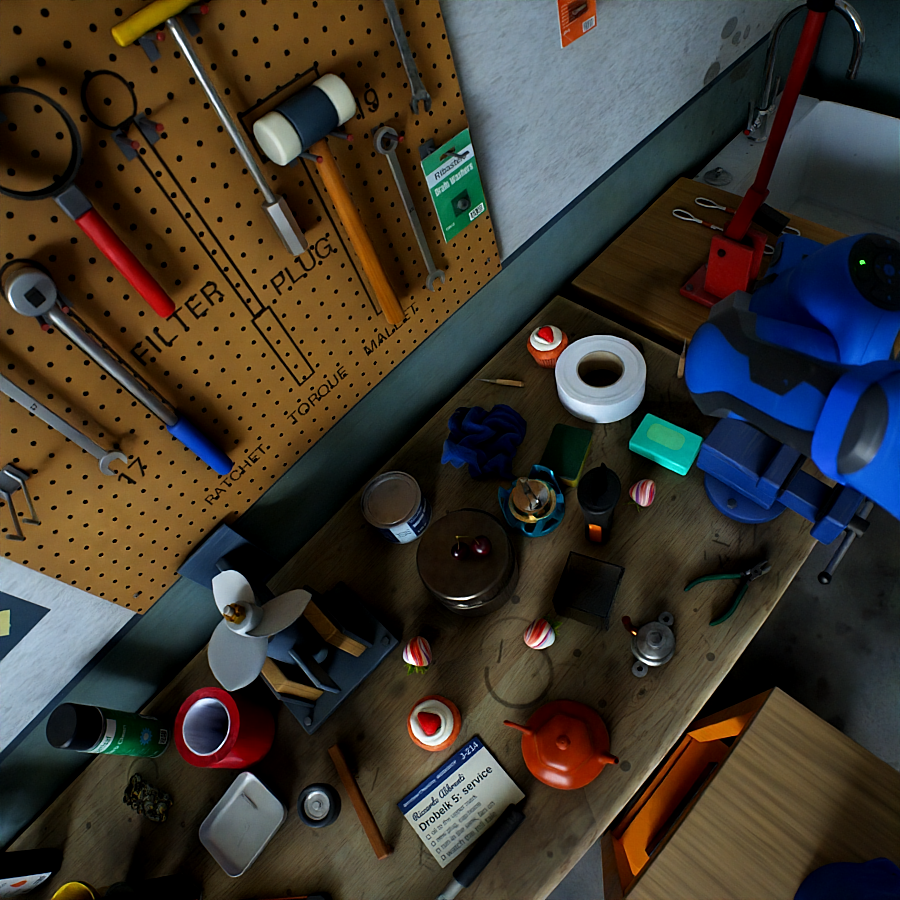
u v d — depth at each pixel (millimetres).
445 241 805
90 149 428
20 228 421
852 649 1410
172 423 613
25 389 494
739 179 1232
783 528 781
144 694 889
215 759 712
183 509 723
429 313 869
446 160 669
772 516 780
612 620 782
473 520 804
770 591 742
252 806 757
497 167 824
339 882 685
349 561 933
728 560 780
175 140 474
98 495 616
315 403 799
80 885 653
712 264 950
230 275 595
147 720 814
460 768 727
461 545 763
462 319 972
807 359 337
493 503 922
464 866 638
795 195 1535
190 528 749
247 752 751
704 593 766
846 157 1383
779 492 692
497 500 923
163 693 889
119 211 474
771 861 611
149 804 783
